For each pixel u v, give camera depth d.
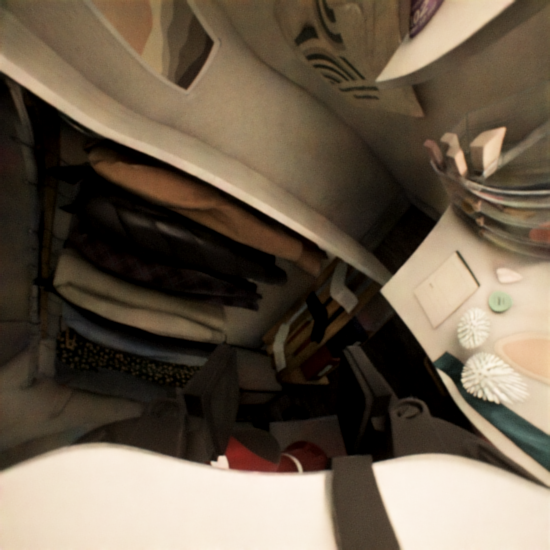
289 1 0.340
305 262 0.767
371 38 0.292
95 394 1.088
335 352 1.192
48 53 0.450
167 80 0.601
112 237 0.454
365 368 0.072
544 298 0.270
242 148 0.908
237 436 0.331
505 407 0.264
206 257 0.594
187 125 0.766
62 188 0.696
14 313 0.831
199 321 0.789
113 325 0.637
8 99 0.395
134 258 0.516
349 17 0.289
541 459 0.246
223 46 0.588
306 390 1.534
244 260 0.627
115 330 0.643
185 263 0.572
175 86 0.624
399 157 0.847
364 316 1.134
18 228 0.661
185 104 0.696
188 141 0.627
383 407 0.055
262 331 1.701
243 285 0.774
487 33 0.169
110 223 0.432
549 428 0.246
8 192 0.592
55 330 1.107
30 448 1.252
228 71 0.647
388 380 1.128
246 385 1.407
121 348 0.673
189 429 0.051
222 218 0.543
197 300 0.651
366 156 1.079
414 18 0.220
